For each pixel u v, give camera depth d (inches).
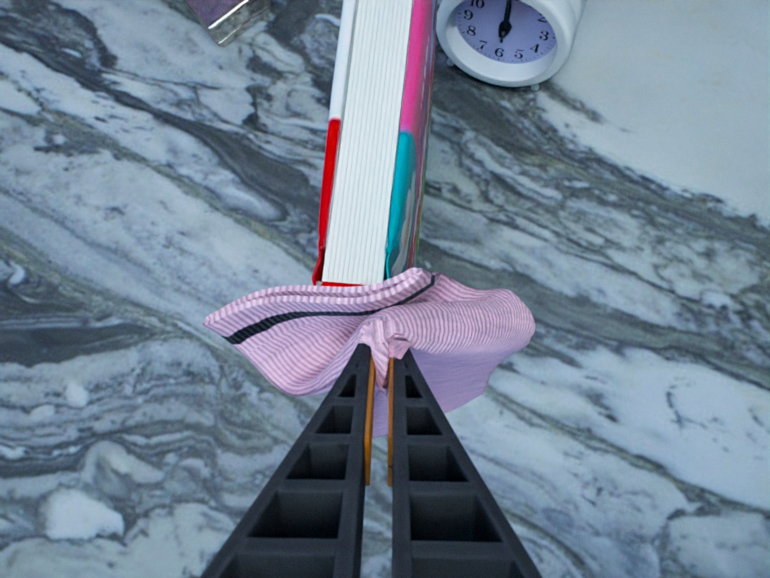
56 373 15.34
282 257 15.43
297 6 16.68
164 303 15.45
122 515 14.58
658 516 13.67
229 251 15.57
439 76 15.99
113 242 15.85
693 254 14.65
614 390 14.23
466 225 15.21
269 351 7.81
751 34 15.53
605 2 16.00
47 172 16.36
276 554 3.61
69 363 15.36
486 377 11.60
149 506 14.57
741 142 15.05
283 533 4.32
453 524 4.22
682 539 13.55
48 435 15.07
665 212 14.88
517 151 15.45
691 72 15.47
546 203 15.15
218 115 16.28
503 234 15.10
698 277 14.54
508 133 15.56
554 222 15.05
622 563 13.55
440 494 4.10
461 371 9.21
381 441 14.42
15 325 15.65
